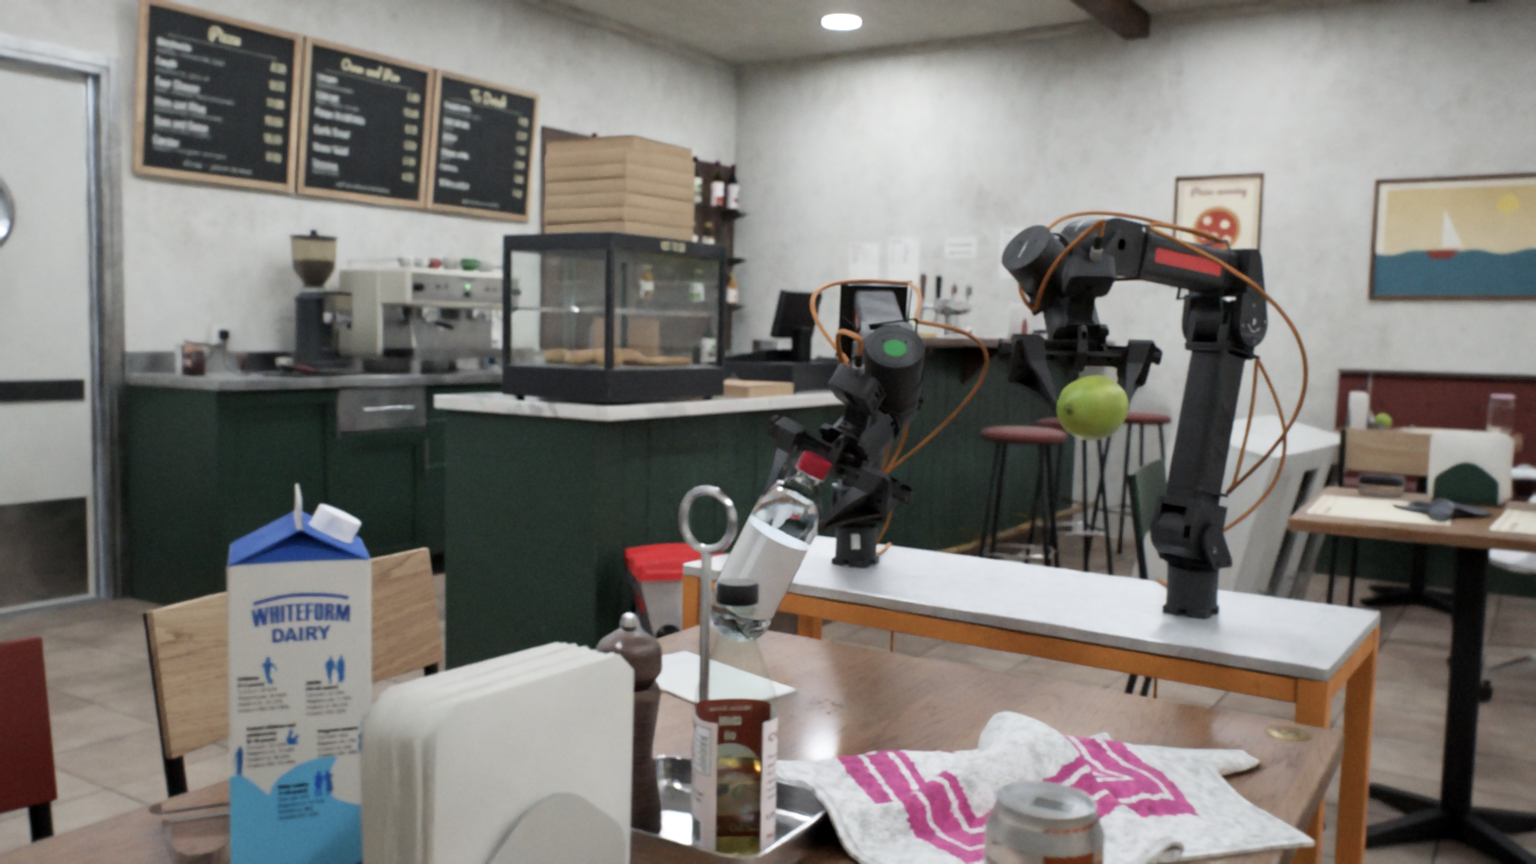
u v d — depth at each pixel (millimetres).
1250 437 4478
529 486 3701
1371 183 6202
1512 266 5889
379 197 5810
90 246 4774
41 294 4632
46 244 4636
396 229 5943
